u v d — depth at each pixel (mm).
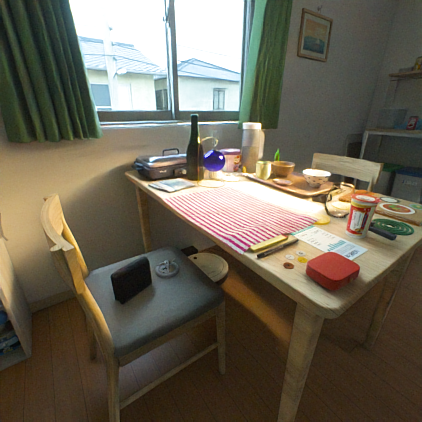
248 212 795
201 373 976
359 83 2382
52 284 1280
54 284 1286
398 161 2568
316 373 979
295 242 612
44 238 1186
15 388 921
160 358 1034
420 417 845
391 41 2402
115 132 1221
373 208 597
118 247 1437
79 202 1228
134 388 921
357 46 2167
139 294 789
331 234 656
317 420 831
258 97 1576
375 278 489
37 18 860
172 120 1444
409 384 945
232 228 687
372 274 498
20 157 1031
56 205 738
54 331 1155
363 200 601
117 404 678
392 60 2427
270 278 510
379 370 993
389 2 2232
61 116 1013
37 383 937
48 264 1236
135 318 697
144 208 1343
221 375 969
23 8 840
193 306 749
